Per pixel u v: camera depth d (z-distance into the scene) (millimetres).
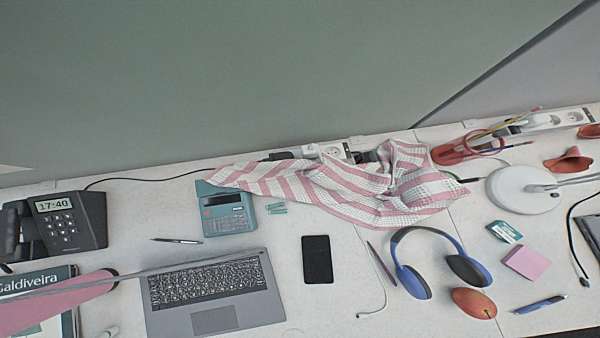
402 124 423
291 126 347
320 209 420
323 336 366
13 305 260
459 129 452
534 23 188
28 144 276
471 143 347
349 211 410
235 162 425
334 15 150
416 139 449
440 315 369
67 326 368
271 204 414
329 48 182
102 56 156
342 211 411
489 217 406
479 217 407
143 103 222
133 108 229
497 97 352
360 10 149
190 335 364
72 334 365
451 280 381
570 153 420
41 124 233
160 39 149
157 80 190
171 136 317
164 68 177
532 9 171
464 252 357
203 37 152
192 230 417
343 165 402
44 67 158
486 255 390
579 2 171
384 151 427
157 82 193
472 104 368
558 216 403
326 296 381
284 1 134
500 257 388
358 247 400
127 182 446
